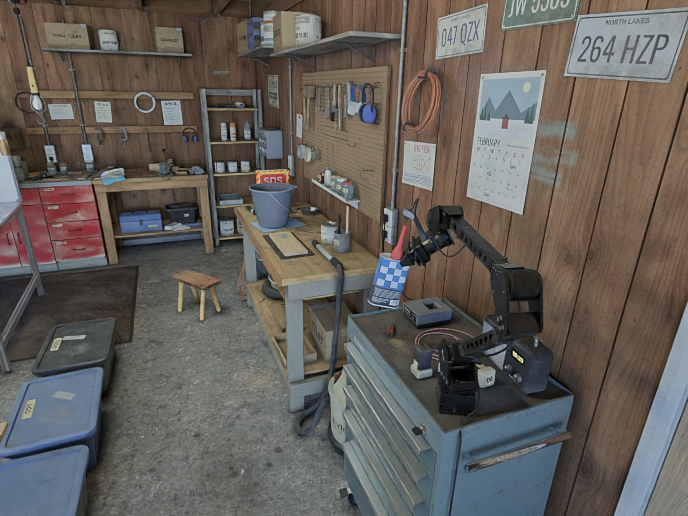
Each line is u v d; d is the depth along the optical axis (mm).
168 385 2827
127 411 2595
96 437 2272
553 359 1388
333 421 2272
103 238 4637
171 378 2895
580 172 1216
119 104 4733
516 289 874
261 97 4986
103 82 4612
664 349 1057
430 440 1214
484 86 1533
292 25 2942
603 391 1230
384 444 1494
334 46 2420
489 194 1573
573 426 1344
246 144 5365
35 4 4198
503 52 1432
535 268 1413
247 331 3468
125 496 2059
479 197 1626
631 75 1051
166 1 4627
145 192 5136
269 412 2607
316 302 3443
